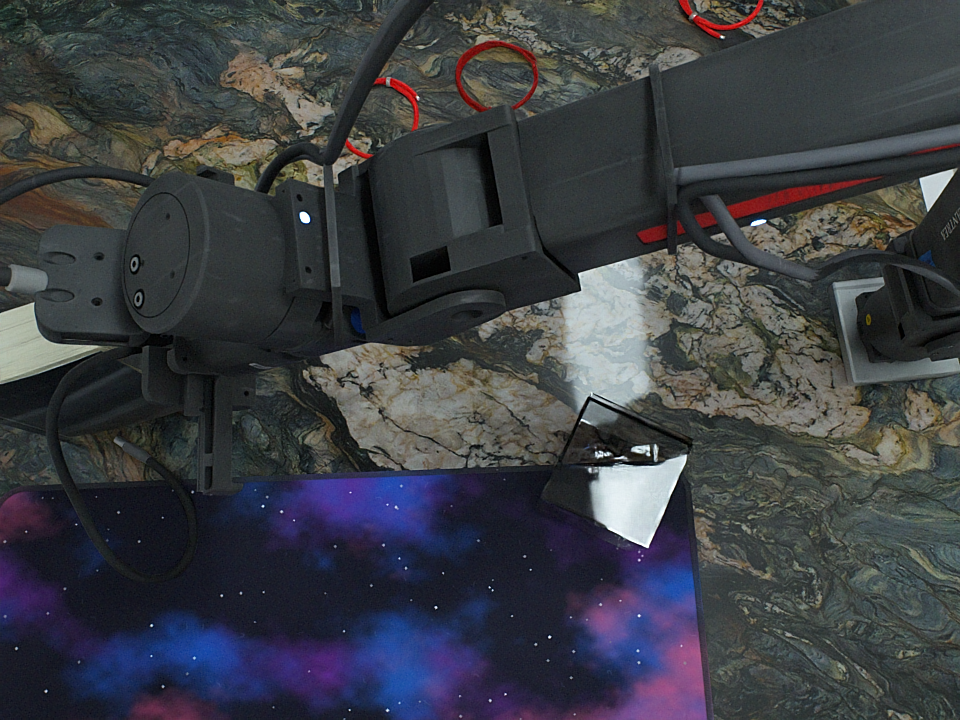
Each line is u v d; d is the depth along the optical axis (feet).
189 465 2.197
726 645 2.080
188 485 2.172
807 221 2.342
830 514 2.152
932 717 2.037
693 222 0.960
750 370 2.243
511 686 2.050
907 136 0.836
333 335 1.219
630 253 1.104
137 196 2.377
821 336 2.263
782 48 0.954
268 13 2.513
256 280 1.084
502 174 1.041
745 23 2.482
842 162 0.863
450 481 2.168
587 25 2.494
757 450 2.193
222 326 1.101
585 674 2.055
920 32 0.902
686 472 2.181
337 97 2.445
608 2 2.512
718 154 0.961
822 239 2.329
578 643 2.072
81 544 2.139
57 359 1.672
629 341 2.265
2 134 2.427
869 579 2.114
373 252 1.193
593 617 2.086
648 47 2.475
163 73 2.469
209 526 2.147
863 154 0.851
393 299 1.095
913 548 2.131
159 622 2.092
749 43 0.974
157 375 1.460
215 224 1.040
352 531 2.141
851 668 2.065
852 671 2.063
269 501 2.160
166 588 2.111
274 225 1.110
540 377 2.244
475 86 2.450
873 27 0.921
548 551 2.125
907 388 2.228
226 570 2.121
